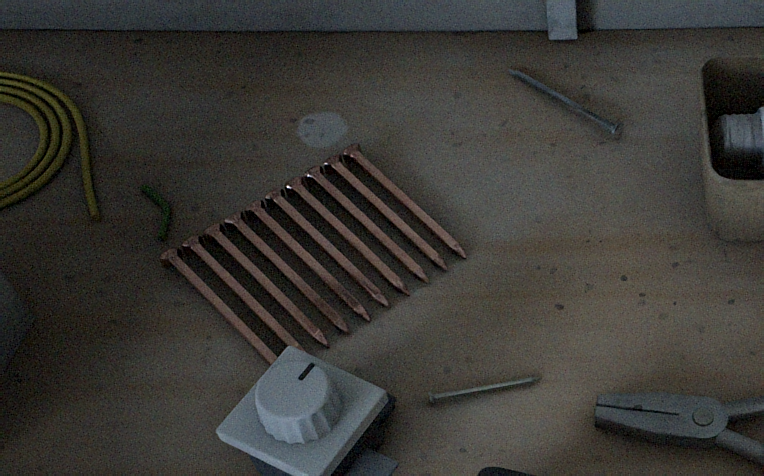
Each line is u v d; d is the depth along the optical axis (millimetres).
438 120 629
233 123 623
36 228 584
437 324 563
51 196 594
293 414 471
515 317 566
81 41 648
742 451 522
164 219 585
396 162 614
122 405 535
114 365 546
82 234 583
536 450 529
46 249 578
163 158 609
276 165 610
